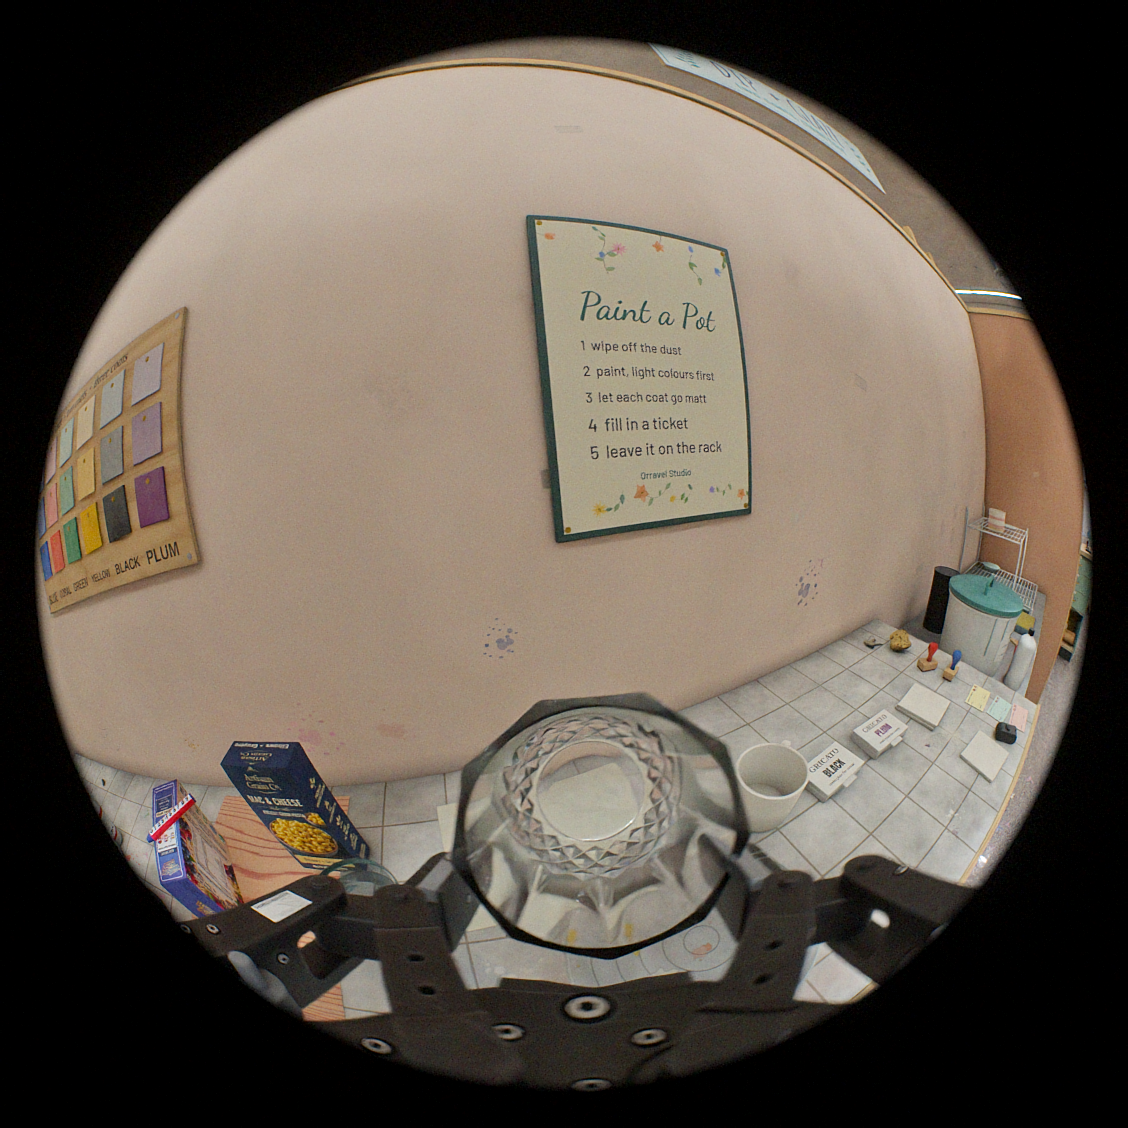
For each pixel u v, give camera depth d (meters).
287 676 0.422
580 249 0.377
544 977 0.221
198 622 0.360
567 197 0.354
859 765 0.393
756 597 0.620
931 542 0.857
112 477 0.242
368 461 0.392
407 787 0.498
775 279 0.469
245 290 0.271
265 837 0.346
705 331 0.454
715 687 0.650
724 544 0.566
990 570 1.010
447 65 0.166
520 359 0.411
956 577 0.687
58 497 0.172
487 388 0.410
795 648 0.701
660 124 0.324
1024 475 0.772
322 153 0.216
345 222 0.287
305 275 0.297
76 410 0.159
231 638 0.383
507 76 0.222
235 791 0.416
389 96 0.188
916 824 0.265
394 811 0.449
